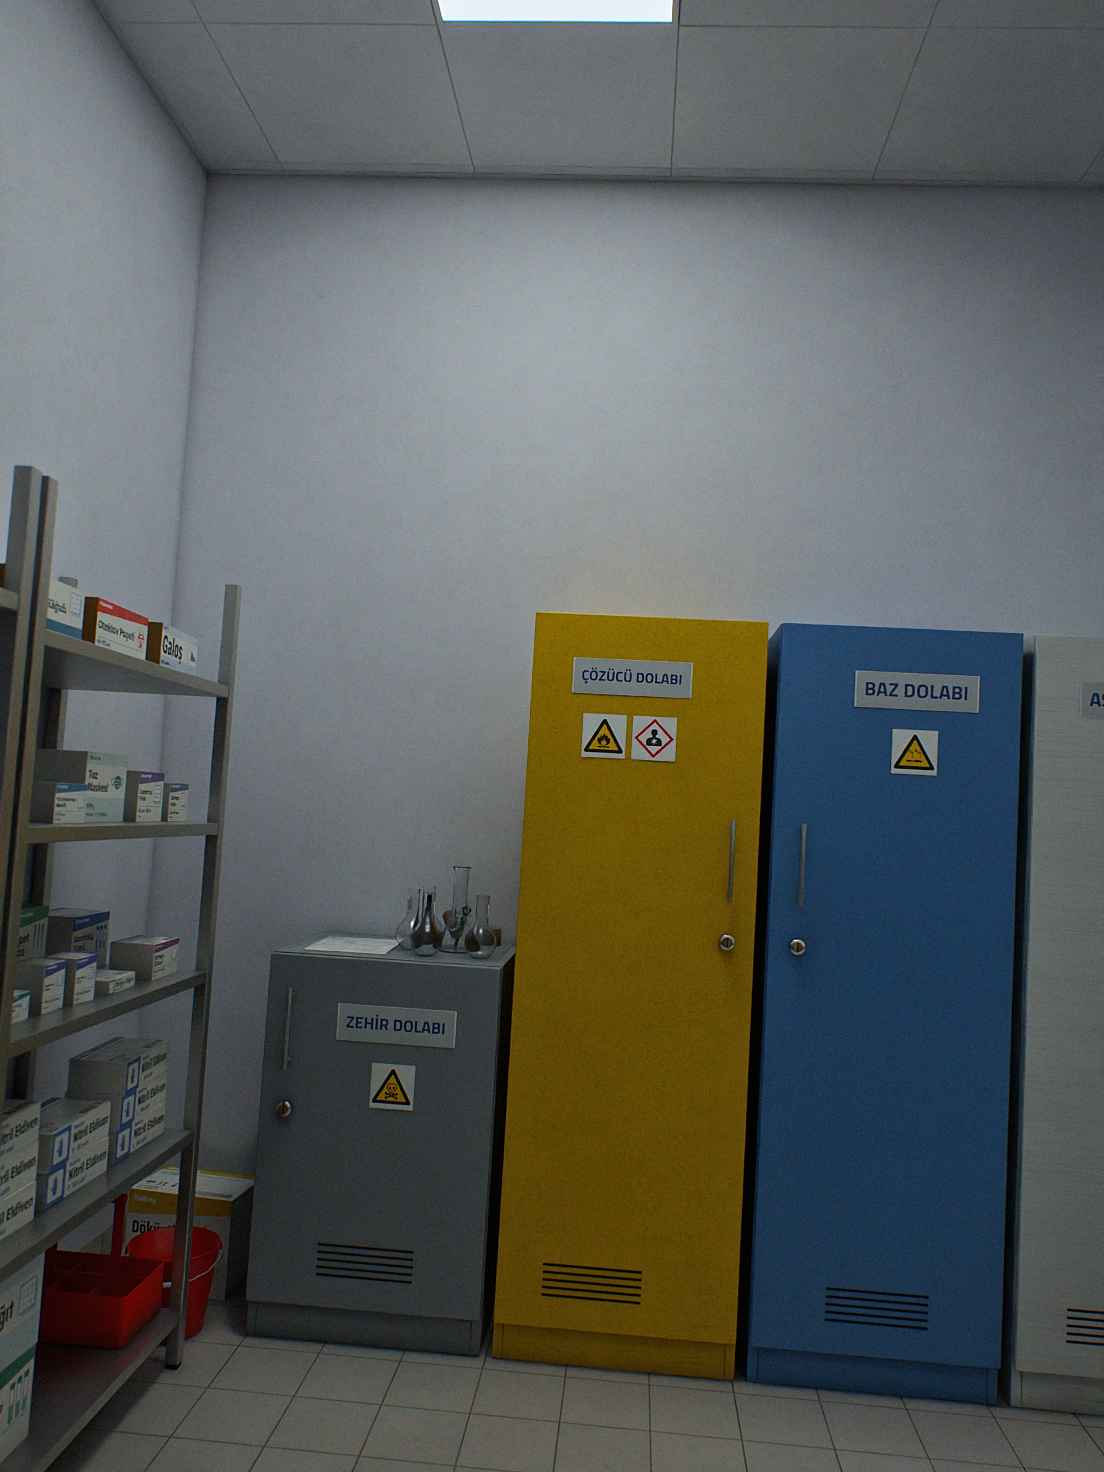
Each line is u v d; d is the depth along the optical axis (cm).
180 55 293.8
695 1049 271.5
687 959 273.1
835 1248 266.0
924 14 263.6
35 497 179.3
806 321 332.4
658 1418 249.3
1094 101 291.1
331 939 308.6
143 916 331.2
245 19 278.7
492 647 332.3
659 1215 269.4
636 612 330.0
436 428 338.1
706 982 272.4
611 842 276.3
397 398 339.6
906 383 329.1
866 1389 265.8
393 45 285.1
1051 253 328.7
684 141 318.5
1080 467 323.9
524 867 277.4
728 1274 267.3
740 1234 267.8
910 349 329.7
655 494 332.1
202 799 335.4
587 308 337.4
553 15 270.7
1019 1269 262.9
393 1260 273.1
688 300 335.4
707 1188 269.0
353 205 344.8
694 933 273.4
